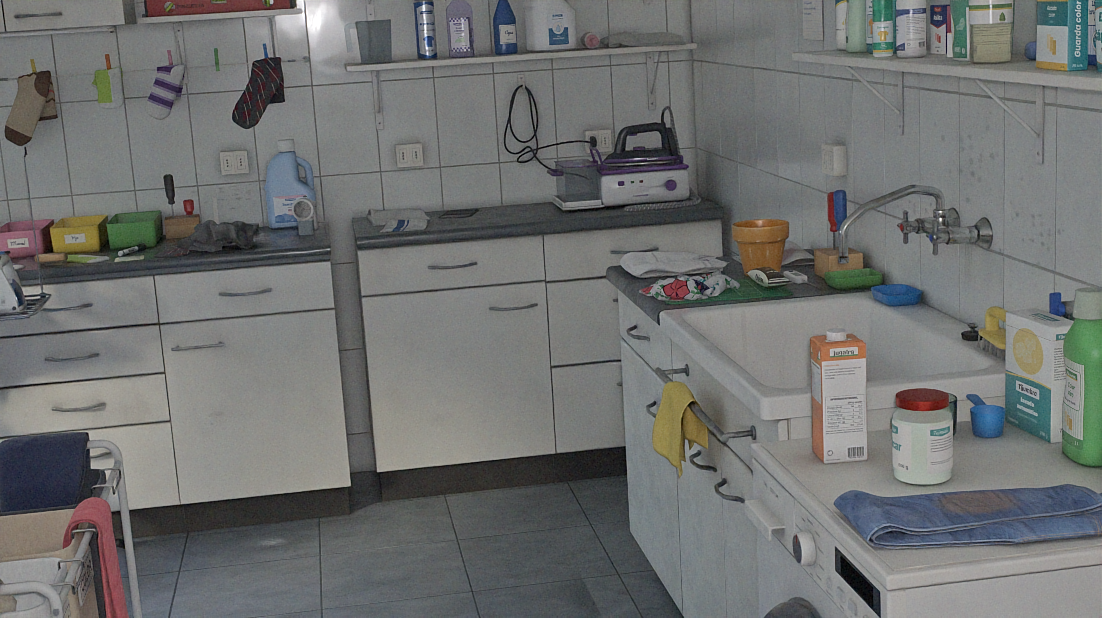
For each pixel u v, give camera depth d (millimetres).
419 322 4704
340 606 4039
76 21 4462
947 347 2943
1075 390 2238
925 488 2187
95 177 4860
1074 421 2242
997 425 2397
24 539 2571
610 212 4787
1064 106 2602
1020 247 2813
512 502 4789
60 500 2776
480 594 4062
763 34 4280
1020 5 2725
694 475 3285
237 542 4577
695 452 3256
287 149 4854
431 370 4741
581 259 4748
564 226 4687
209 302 4493
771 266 3668
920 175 3251
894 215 3420
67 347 4451
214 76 4857
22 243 4601
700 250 4806
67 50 4768
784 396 2613
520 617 3895
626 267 3810
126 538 2855
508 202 5096
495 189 5080
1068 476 2201
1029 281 2789
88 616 2521
